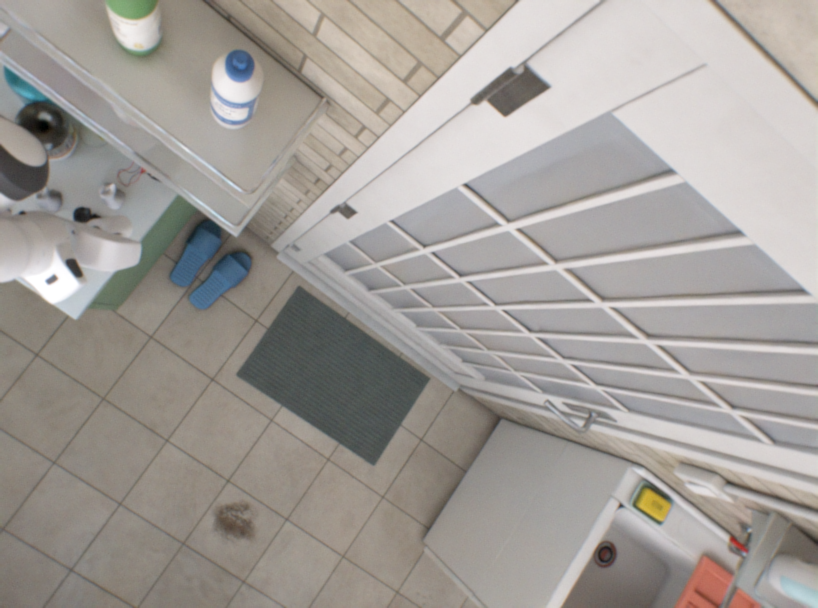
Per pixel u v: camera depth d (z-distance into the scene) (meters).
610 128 0.666
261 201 1.304
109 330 2.317
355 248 1.742
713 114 0.548
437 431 2.619
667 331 1.008
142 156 1.220
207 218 2.409
